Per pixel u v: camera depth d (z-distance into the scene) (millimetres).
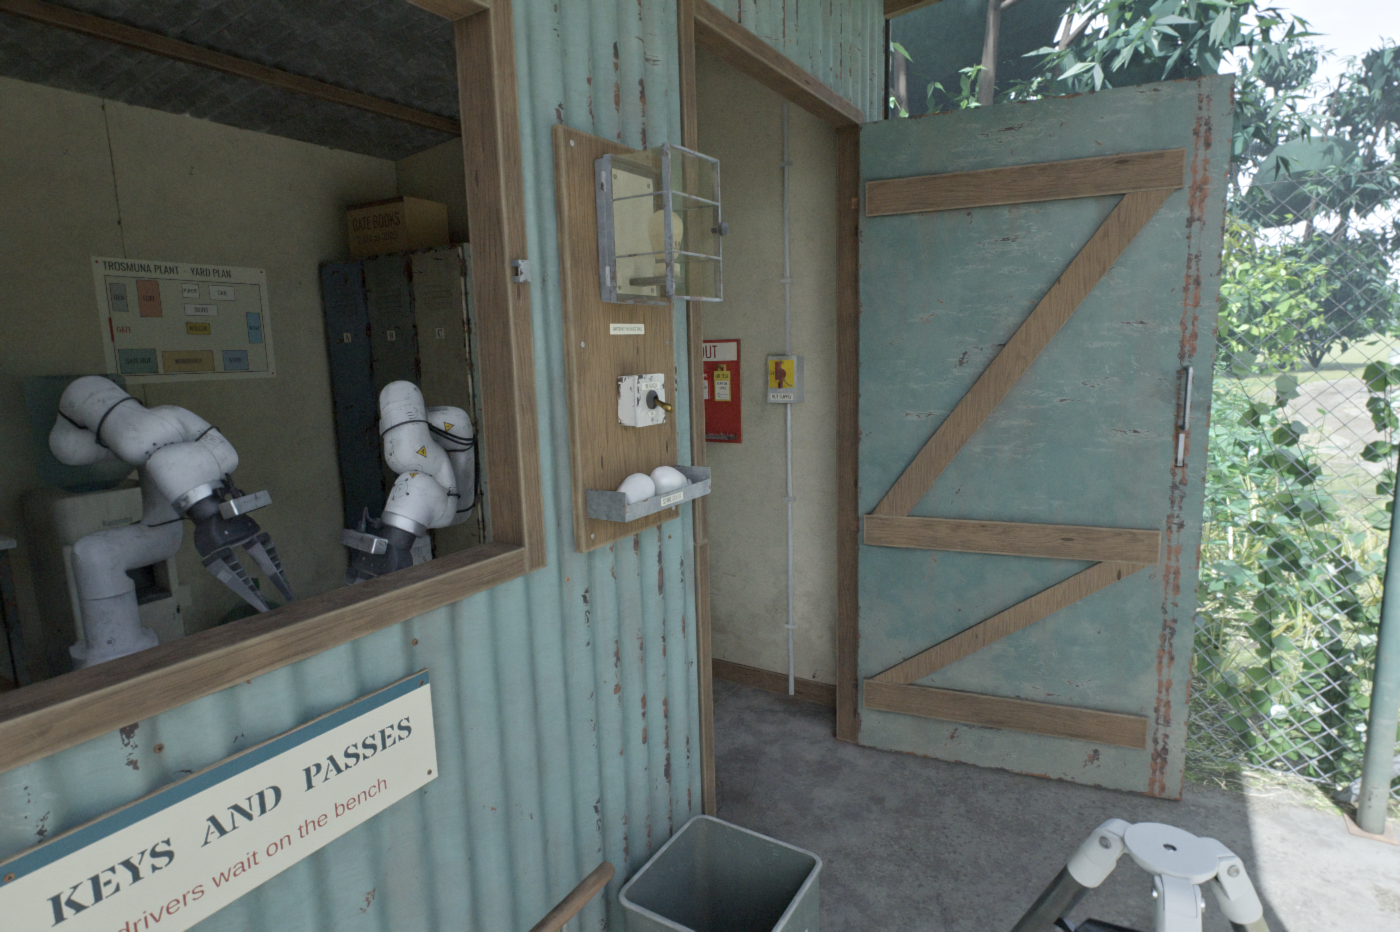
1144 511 2124
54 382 2637
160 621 2629
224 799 803
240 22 2326
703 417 1605
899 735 2495
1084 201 2065
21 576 2589
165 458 1175
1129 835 1107
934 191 2185
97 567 1291
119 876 724
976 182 2140
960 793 2292
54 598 2485
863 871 1969
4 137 2489
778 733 2675
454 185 3535
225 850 807
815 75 2020
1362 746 2219
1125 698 2217
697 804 1709
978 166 2150
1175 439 2069
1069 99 2041
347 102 2843
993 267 2175
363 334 3297
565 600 1292
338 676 921
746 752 2557
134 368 2837
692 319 1547
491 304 1138
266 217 3218
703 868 1590
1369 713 2030
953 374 2260
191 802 775
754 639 3013
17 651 2240
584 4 1226
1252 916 1079
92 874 705
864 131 2250
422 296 3052
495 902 1178
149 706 743
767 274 2754
